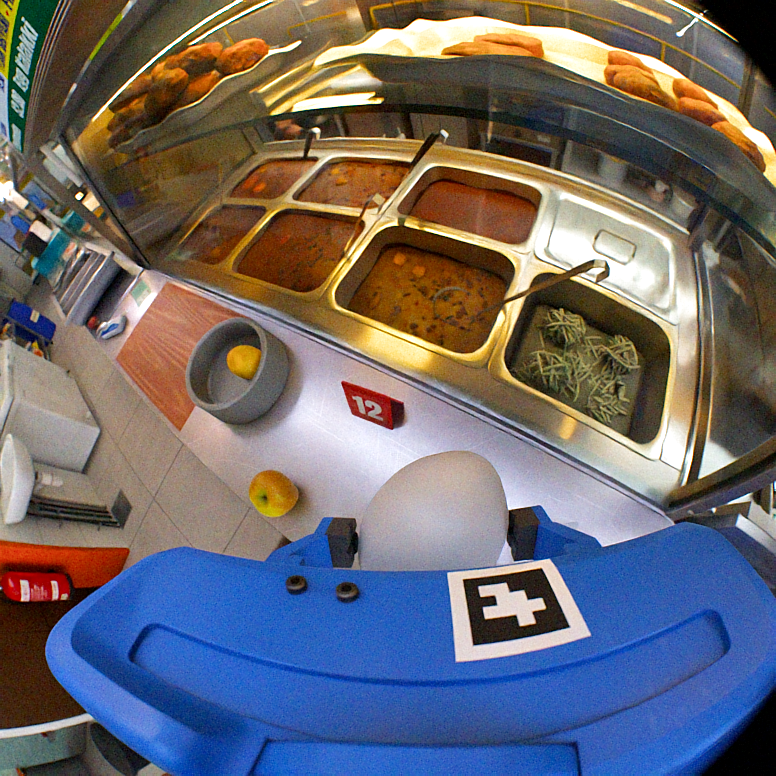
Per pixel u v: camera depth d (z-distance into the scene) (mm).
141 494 1615
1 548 730
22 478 932
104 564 1338
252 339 569
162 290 781
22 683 394
